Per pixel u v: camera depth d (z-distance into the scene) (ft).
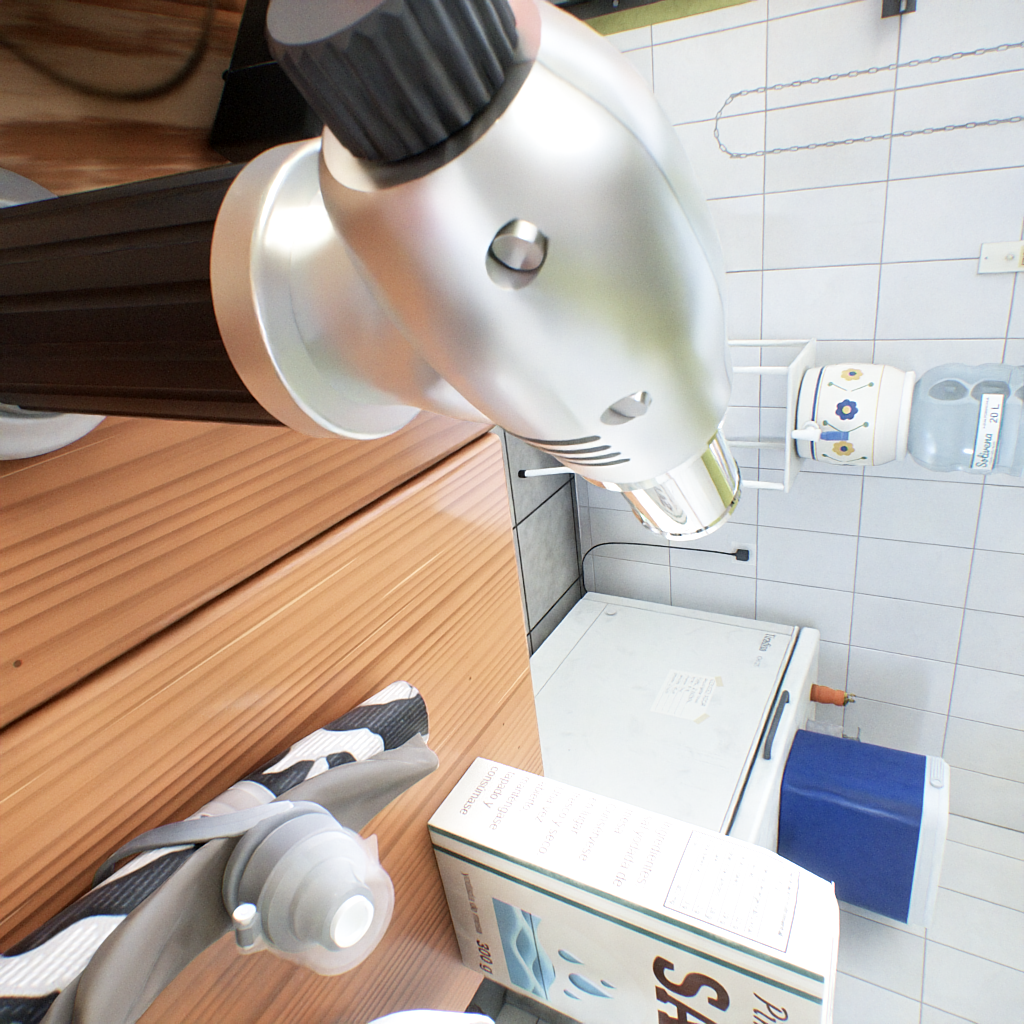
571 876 0.928
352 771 0.719
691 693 7.066
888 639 7.647
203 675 0.683
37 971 0.495
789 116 6.194
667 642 7.881
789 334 6.902
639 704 7.010
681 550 8.429
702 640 7.840
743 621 8.075
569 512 8.700
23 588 0.538
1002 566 6.816
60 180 0.530
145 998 0.528
